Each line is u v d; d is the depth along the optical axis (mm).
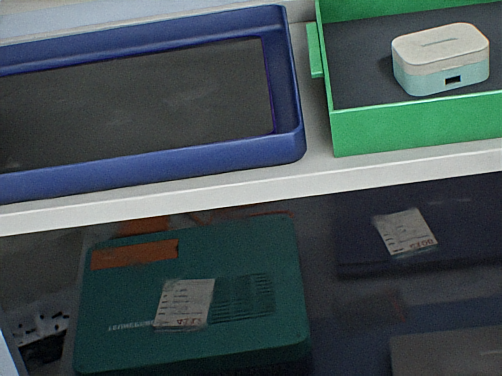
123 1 848
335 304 846
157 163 663
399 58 712
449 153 654
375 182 663
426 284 836
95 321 852
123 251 809
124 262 816
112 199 668
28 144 721
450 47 707
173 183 673
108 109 746
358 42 791
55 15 854
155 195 666
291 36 826
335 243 809
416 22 805
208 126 705
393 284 835
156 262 816
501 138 660
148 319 852
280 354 879
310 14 841
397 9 821
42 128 738
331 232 802
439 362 889
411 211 792
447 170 659
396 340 872
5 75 820
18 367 883
